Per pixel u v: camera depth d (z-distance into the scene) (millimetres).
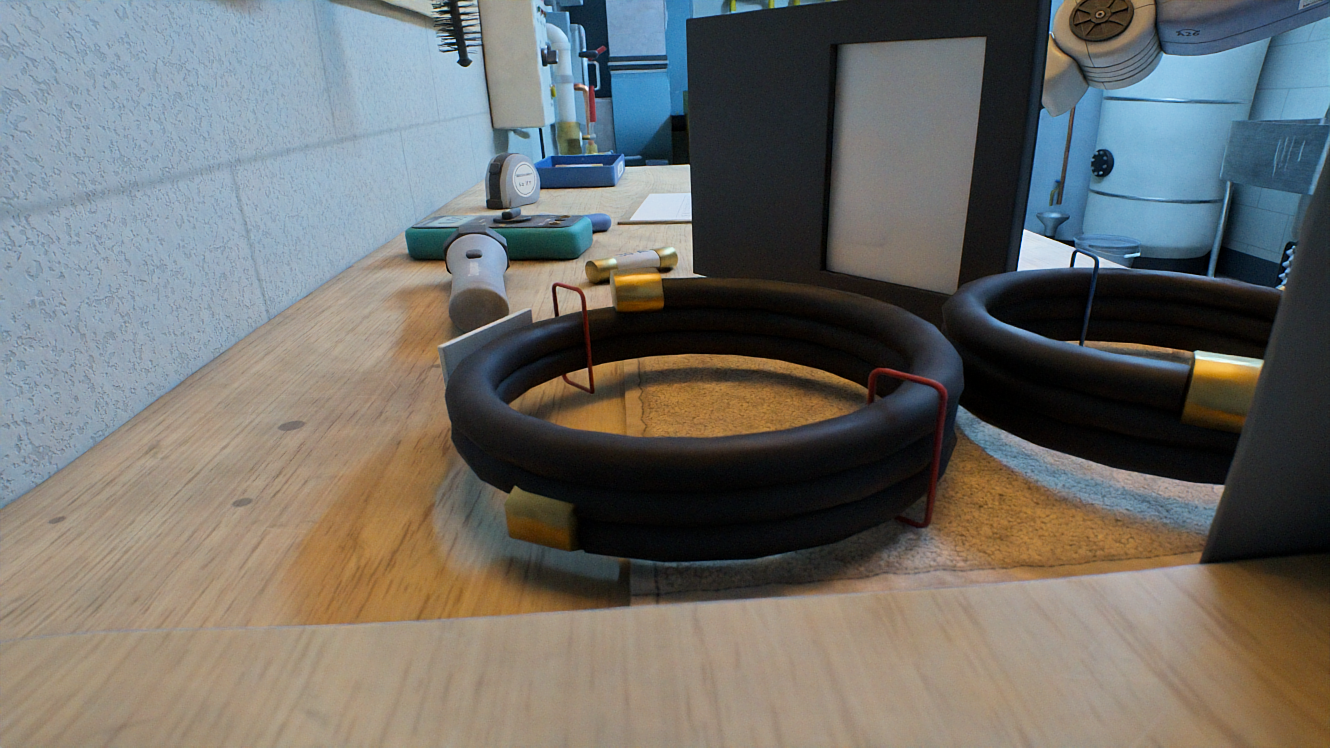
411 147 891
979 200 383
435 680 132
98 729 122
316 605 221
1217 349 363
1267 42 3187
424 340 457
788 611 147
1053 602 147
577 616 148
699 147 534
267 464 308
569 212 921
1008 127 360
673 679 131
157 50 394
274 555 246
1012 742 115
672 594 216
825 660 135
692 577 223
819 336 342
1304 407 145
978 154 376
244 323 484
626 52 3311
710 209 544
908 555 231
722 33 485
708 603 151
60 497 283
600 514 216
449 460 307
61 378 316
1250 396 216
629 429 320
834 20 417
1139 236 3554
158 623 212
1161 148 3360
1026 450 293
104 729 121
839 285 471
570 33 2330
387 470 300
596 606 218
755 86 476
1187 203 3413
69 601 222
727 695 128
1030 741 115
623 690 129
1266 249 3504
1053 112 591
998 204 376
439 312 515
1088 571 220
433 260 675
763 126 481
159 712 124
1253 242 3583
